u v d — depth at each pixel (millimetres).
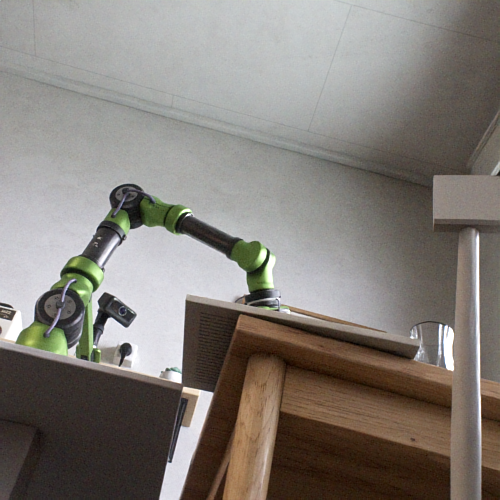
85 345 1770
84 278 1347
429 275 2835
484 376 2509
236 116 3119
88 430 1101
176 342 2417
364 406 863
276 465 1079
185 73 3005
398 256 2870
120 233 1439
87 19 2905
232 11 2764
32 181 2759
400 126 3010
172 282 2575
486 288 2691
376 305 2686
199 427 2236
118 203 1469
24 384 1031
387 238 2924
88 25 2924
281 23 2764
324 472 1067
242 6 2742
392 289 2752
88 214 2706
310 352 855
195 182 2923
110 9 2853
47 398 1050
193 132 3117
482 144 2791
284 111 3055
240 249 1383
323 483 1093
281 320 866
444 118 2946
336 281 2725
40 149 2876
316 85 2935
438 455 844
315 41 2794
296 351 858
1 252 2520
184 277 2600
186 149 3039
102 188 2804
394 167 3164
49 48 3039
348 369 866
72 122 3011
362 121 3024
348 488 1090
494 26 2635
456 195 772
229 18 2787
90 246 1402
